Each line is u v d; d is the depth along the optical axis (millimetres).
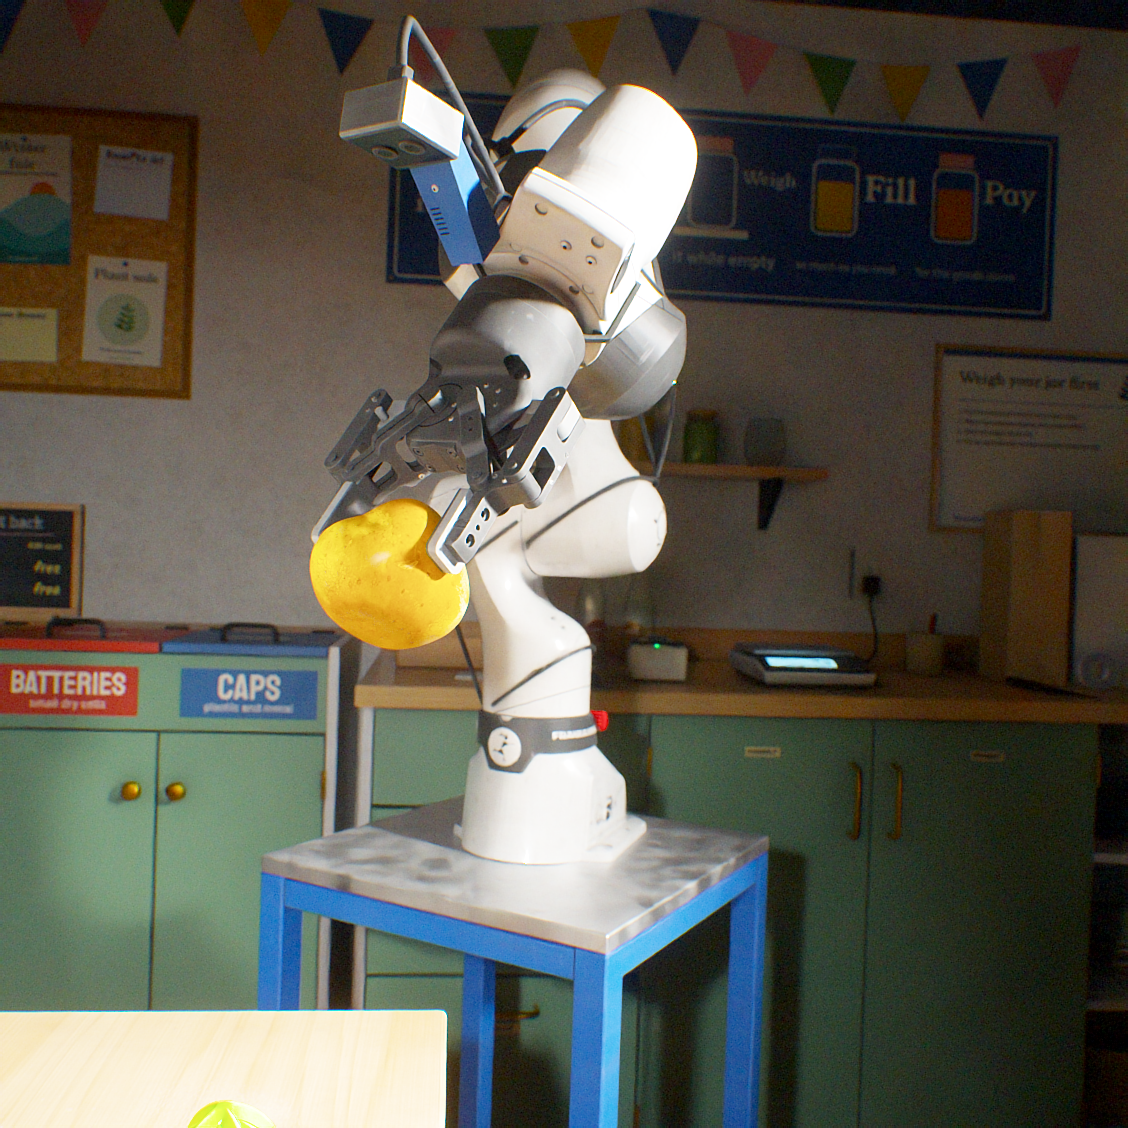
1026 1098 1938
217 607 2355
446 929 963
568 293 595
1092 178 2525
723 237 2441
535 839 1078
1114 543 2212
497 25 2392
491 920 938
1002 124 2503
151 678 1882
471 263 576
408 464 602
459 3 2384
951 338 2499
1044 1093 1941
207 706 1891
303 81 2355
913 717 1884
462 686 1826
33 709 1864
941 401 2492
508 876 1031
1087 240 2526
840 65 2454
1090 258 2528
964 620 2513
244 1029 747
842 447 2479
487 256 573
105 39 2315
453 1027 1841
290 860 1057
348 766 2162
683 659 1975
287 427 2363
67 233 2308
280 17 2341
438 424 576
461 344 577
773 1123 1895
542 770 1086
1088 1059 2049
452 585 536
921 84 2469
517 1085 1852
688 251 2434
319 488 2372
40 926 1871
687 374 2443
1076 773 1937
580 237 555
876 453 2487
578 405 756
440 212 565
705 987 1880
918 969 1915
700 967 1879
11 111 2295
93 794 1876
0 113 2293
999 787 1924
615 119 642
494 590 1100
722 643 2438
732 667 2212
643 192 630
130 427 2332
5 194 2295
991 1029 1930
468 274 619
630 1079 1870
